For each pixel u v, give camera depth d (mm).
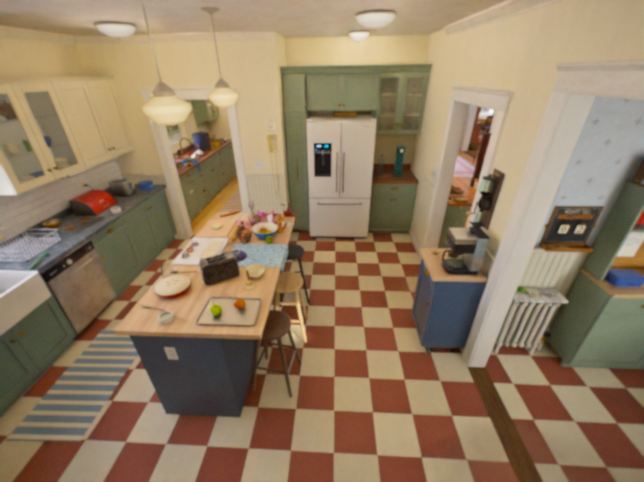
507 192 2147
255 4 2070
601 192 2166
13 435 2233
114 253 3468
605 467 2004
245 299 2139
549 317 2566
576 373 2624
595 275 2350
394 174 4613
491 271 2303
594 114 1916
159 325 1937
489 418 2297
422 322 2778
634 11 1249
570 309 2593
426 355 2813
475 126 9819
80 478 1993
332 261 4231
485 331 2470
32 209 3095
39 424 2301
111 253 3421
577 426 2236
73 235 3049
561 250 2311
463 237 2234
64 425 2292
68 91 3139
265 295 2182
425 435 2196
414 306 3030
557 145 1716
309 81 3906
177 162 5262
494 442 2149
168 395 2232
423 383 2561
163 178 4376
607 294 2245
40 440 2200
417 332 2909
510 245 2069
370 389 2522
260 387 2551
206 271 2220
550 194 1862
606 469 1994
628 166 2065
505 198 2171
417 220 4441
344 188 4326
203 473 2008
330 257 4323
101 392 2526
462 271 2364
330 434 2212
